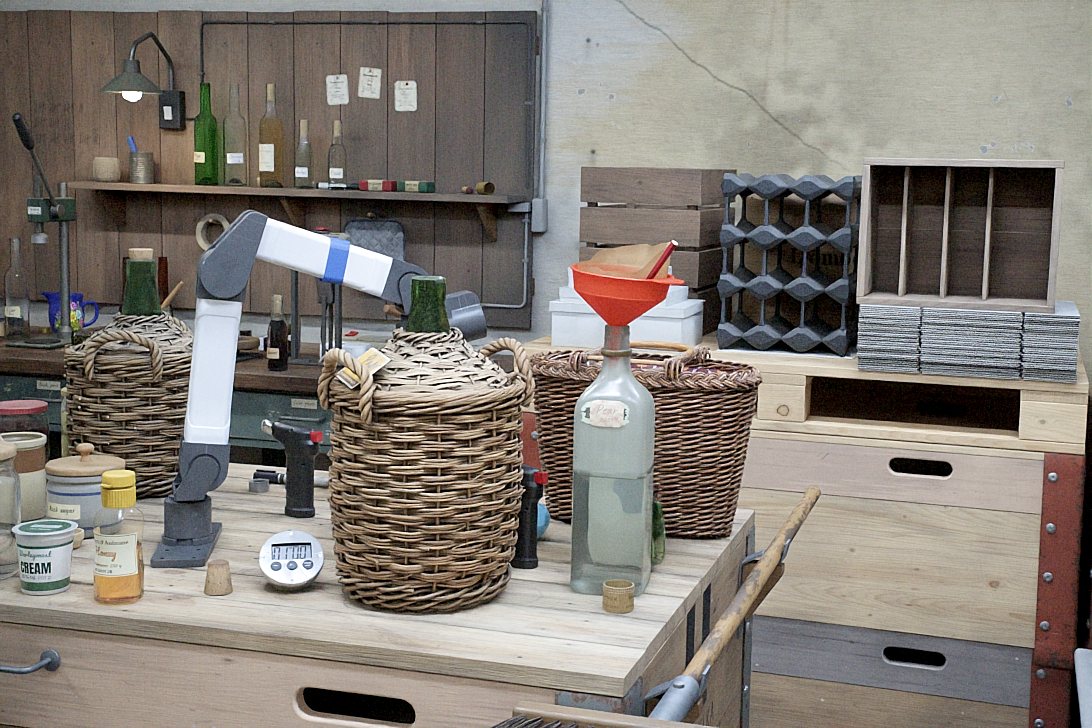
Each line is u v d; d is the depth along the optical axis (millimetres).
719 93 3932
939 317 2999
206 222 4334
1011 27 3700
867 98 3821
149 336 2314
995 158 3745
